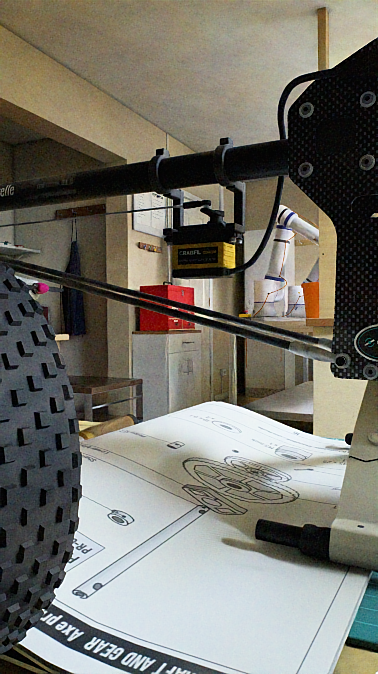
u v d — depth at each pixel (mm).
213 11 2805
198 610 183
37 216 4790
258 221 6276
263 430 430
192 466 324
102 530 232
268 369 5813
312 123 293
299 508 283
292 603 187
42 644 161
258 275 5832
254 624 174
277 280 4232
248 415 460
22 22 2884
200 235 365
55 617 174
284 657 157
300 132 296
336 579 204
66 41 3091
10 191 427
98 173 385
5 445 99
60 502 109
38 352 112
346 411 2106
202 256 364
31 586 109
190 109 4121
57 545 110
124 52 3229
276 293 4198
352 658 167
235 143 4926
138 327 4231
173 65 3403
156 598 191
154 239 4457
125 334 4119
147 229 4314
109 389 3480
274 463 362
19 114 3161
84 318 4550
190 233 368
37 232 4795
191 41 3110
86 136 3613
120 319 4135
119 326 4141
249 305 5888
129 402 4121
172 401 4047
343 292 287
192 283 5127
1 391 101
